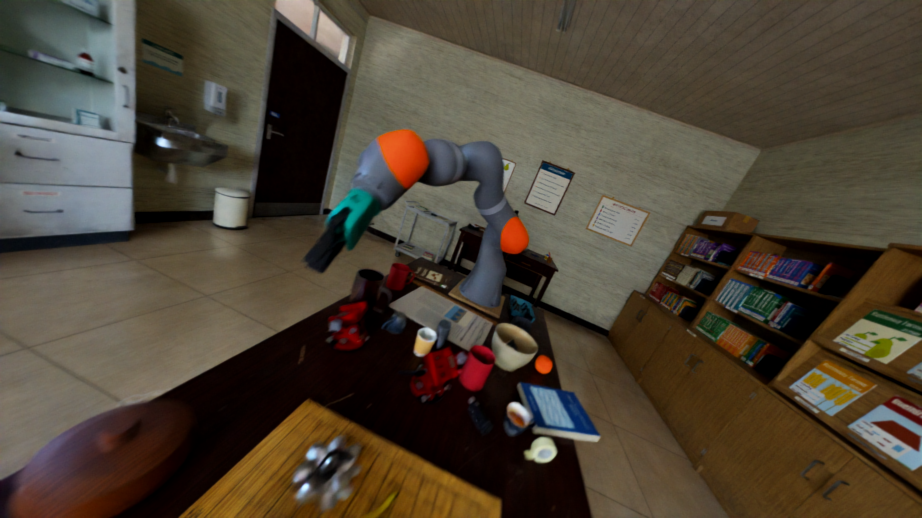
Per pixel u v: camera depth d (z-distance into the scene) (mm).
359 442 454
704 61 1968
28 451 771
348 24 3037
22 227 1342
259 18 2213
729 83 2082
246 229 2563
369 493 393
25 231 1355
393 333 795
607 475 1455
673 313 2727
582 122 3061
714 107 2437
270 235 2634
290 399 496
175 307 1424
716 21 1633
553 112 3098
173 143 1760
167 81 1853
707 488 1645
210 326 1395
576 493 535
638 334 2860
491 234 1177
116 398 963
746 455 1498
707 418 1791
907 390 1120
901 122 1761
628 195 3132
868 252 1496
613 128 3012
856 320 1338
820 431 1257
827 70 1662
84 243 1590
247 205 2496
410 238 3816
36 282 1262
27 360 969
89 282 1370
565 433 656
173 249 1871
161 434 330
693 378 2013
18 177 1276
